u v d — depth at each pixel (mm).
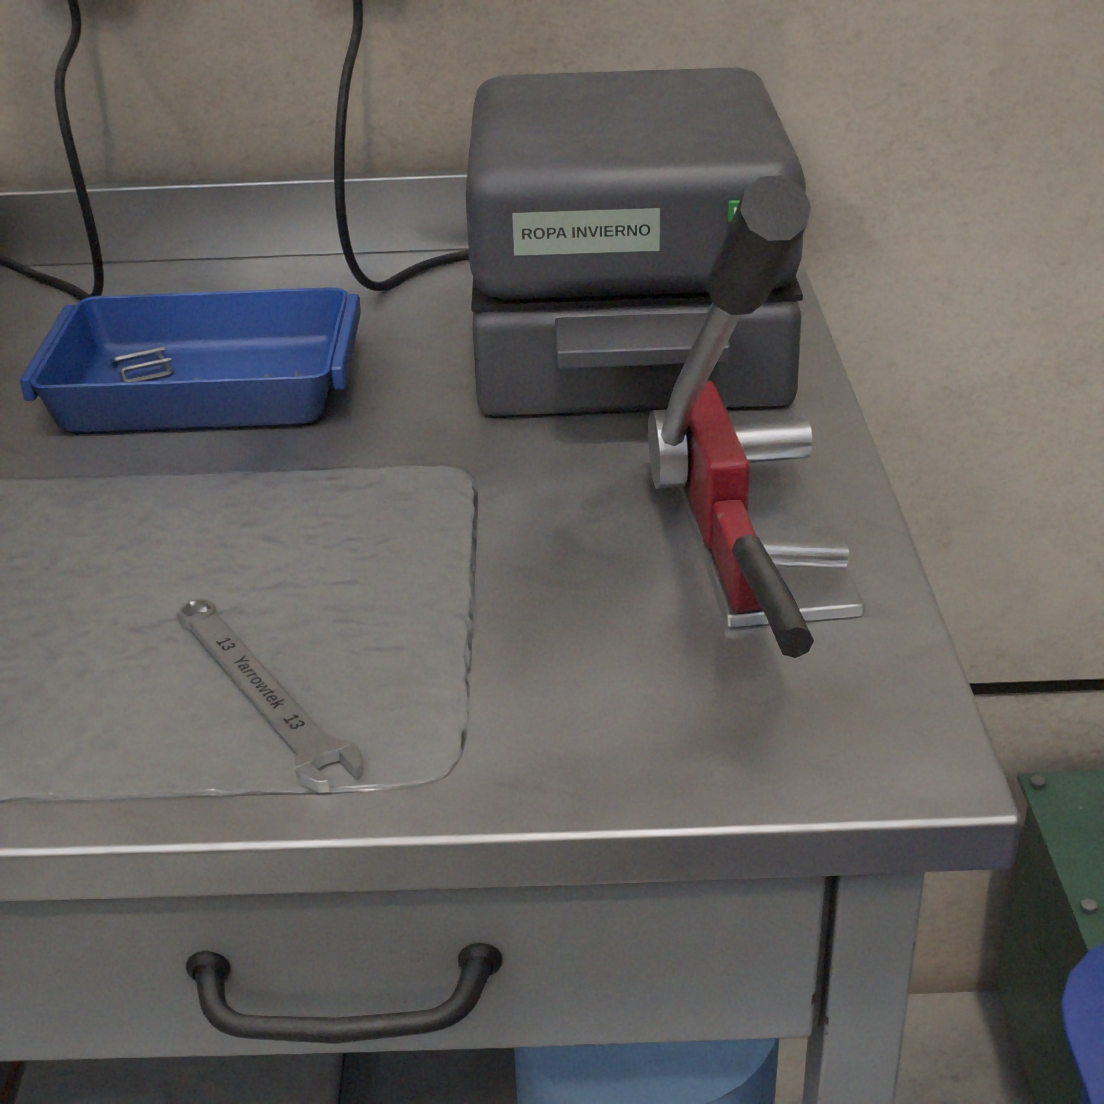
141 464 961
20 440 993
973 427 1362
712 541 835
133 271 1226
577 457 952
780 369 978
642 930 740
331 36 1180
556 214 923
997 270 1287
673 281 948
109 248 1236
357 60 1190
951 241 1273
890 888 731
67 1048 778
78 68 1189
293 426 997
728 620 794
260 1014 767
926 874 1637
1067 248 1277
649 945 745
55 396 971
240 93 1202
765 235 574
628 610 813
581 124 979
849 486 913
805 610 796
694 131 961
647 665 773
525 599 825
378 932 738
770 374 979
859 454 944
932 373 1335
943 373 1335
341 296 1078
